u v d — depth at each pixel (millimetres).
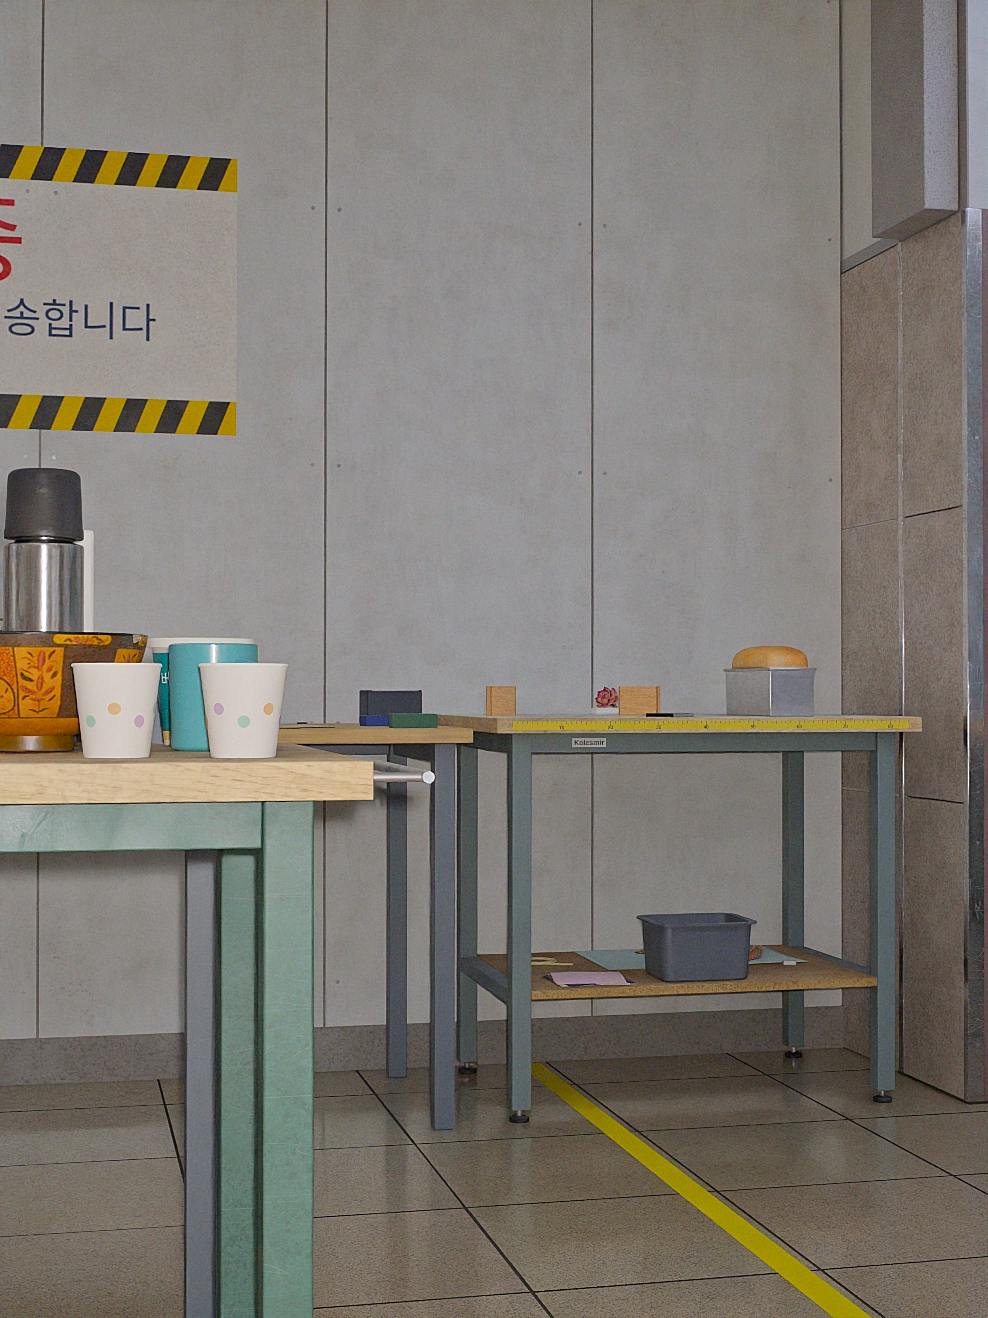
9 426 3997
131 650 1604
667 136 4352
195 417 4089
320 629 4147
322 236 4160
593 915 4283
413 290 4207
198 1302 2417
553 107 4289
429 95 4222
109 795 1373
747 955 3790
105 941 4029
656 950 3792
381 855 4171
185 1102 2431
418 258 4210
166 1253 2793
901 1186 3175
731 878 4362
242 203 4120
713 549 4363
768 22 4415
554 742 3675
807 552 4417
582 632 4286
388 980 4079
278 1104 1438
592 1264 2744
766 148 4409
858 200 4367
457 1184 3189
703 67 4375
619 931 4297
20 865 3990
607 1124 3628
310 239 4154
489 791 4230
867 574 4298
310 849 1446
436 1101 3582
